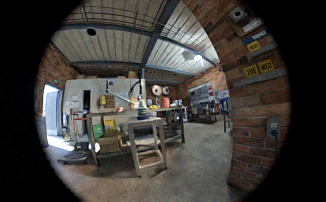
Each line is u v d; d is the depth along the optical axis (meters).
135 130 1.919
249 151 0.293
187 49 2.722
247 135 0.328
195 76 5.774
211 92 2.852
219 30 0.414
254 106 0.302
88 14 0.788
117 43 2.097
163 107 1.462
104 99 2.564
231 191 0.263
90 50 1.933
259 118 0.270
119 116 2.759
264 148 0.211
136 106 1.498
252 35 0.221
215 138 1.323
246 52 0.297
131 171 0.709
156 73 5.111
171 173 0.669
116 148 0.937
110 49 2.268
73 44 1.336
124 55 2.830
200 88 3.219
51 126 1.265
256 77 0.227
